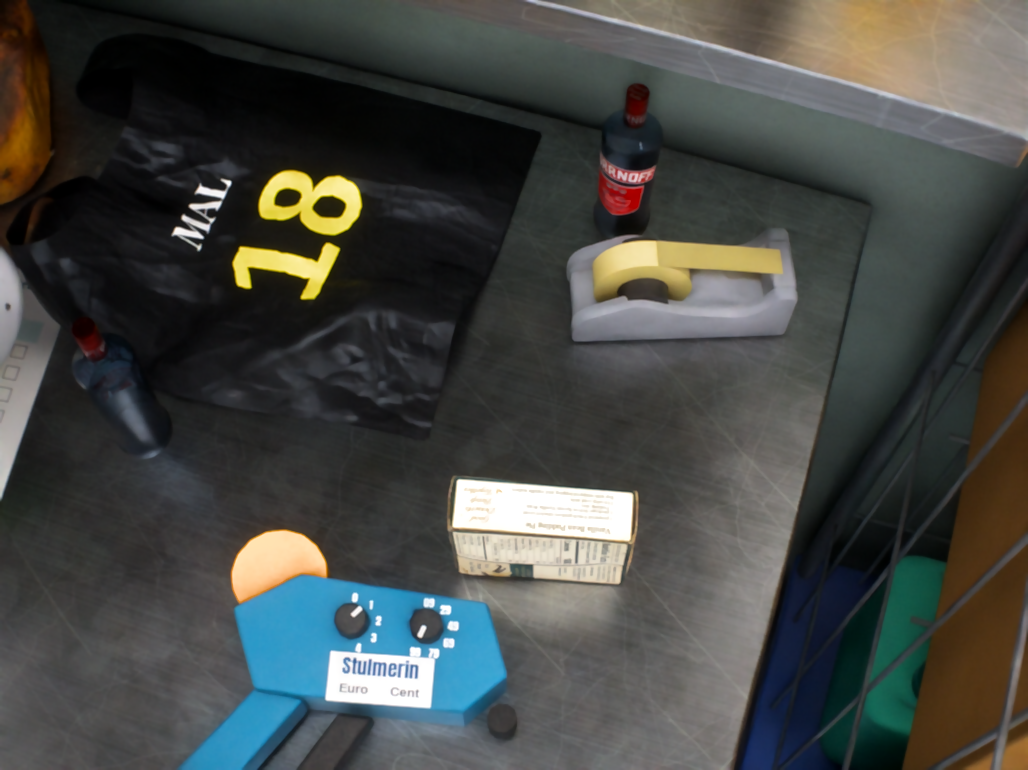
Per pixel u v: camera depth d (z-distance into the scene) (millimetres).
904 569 1380
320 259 973
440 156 1012
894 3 481
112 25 1076
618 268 908
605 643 870
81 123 1034
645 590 885
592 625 875
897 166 978
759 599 883
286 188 1005
